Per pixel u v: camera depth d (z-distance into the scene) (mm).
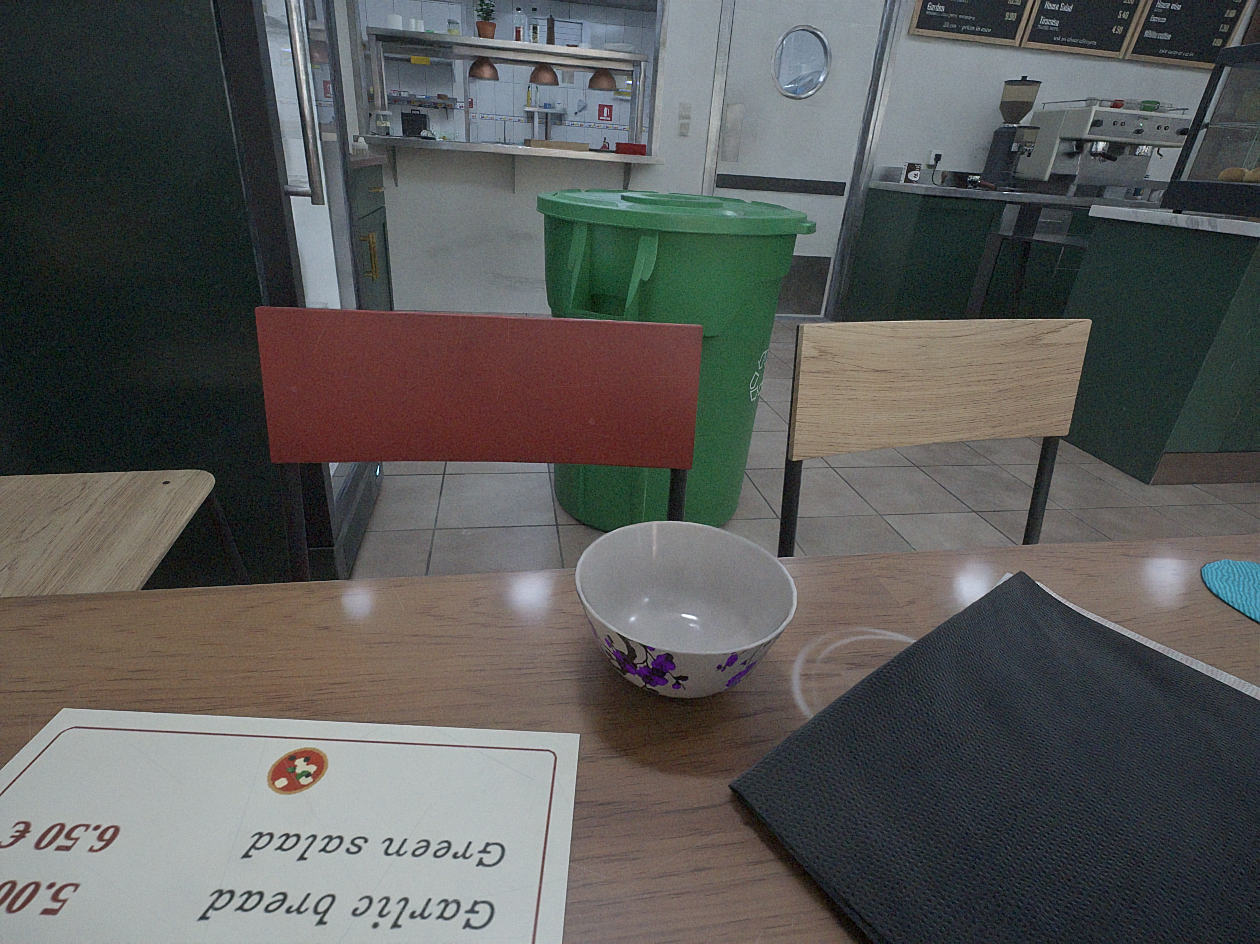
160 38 983
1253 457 2411
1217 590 400
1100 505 2209
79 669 287
